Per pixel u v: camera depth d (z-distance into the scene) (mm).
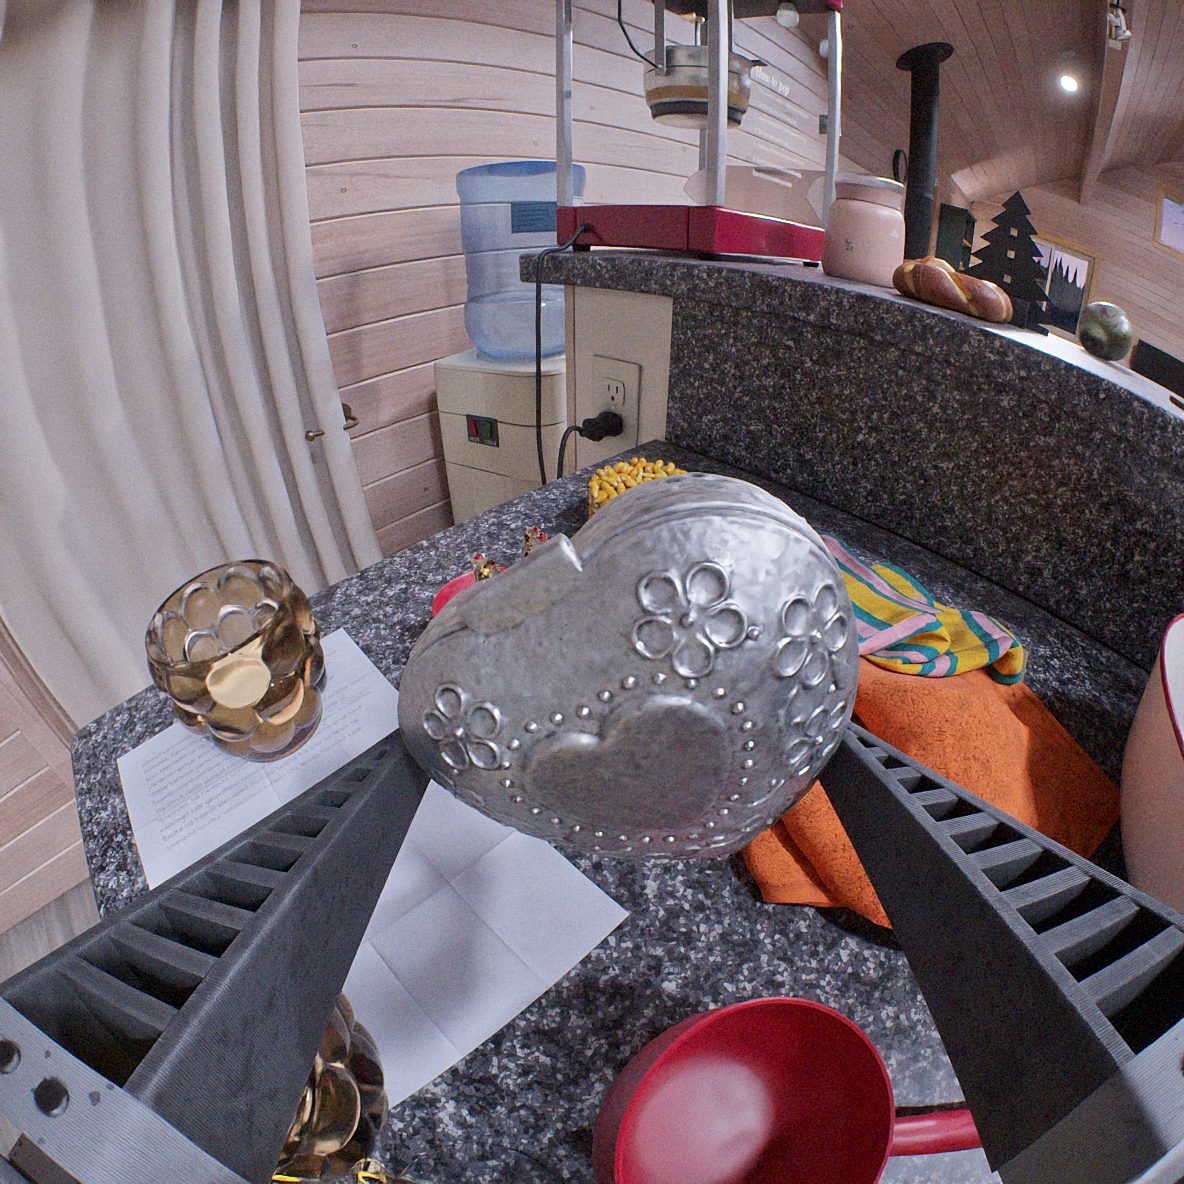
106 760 236
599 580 74
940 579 381
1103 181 2751
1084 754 233
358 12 548
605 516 81
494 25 736
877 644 265
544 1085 142
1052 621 338
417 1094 135
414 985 171
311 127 661
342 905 65
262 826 67
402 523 1288
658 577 70
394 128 770
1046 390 263
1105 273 3377
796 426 462
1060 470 300
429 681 84
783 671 72
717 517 69
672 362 524
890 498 425
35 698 713
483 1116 131
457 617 85
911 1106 118
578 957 184
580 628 76
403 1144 118
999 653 264
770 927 191
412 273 991
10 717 653
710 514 70
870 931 183
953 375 335
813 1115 118
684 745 77
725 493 74
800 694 75
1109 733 246
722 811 86
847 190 412
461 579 302
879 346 369
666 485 79
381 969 174
